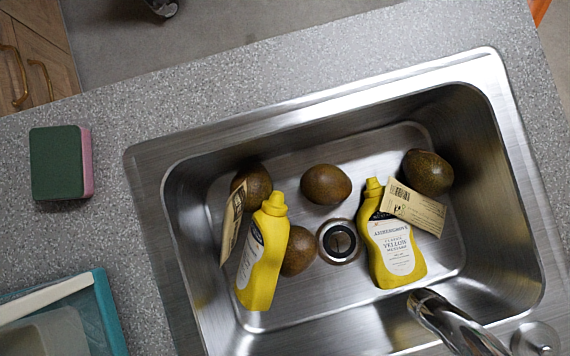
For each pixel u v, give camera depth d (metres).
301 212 0.626
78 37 1.390
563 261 0.450
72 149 0.428
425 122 0.615
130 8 1.395
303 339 0.558
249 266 0.535
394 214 0.557
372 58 0.464
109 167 0.459
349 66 0.464
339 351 0.493
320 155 0.630
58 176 0.427
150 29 1.391
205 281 0.520
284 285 0.622
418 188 0.576
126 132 0.461
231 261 0.623
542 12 0.986
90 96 0.463
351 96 0.460
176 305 0.450
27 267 0.454
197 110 0.462
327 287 0.622
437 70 0.461
